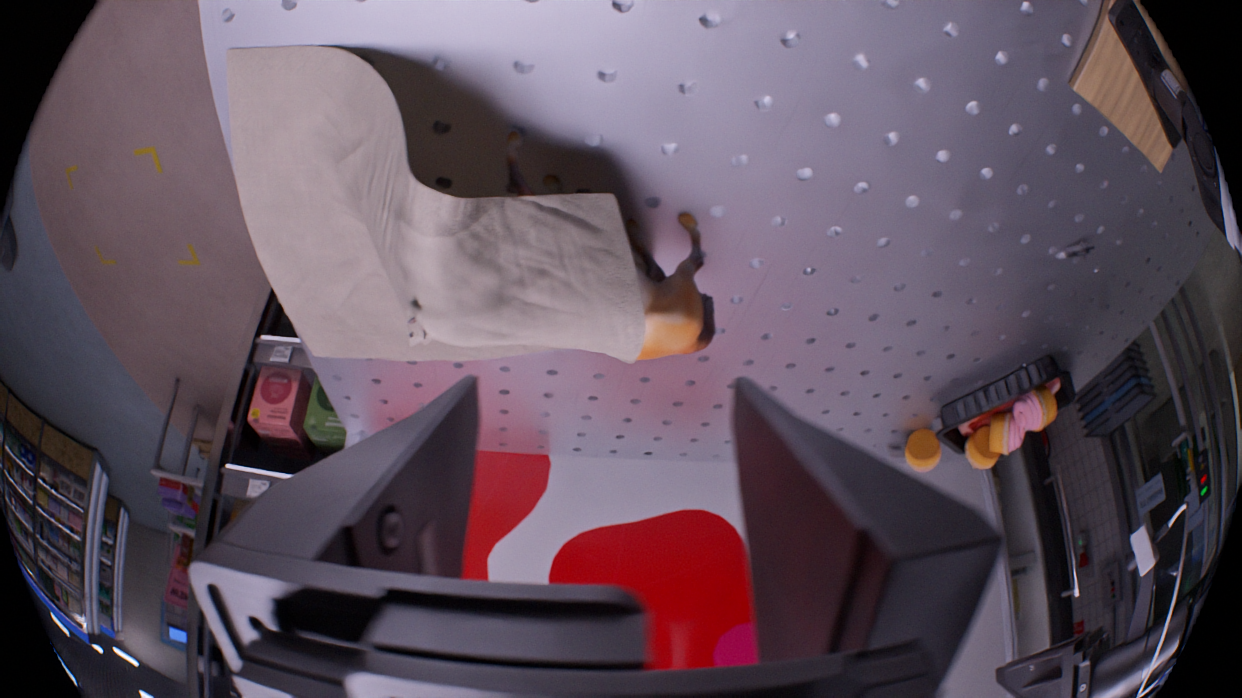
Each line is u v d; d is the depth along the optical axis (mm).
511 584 59
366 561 72
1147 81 213
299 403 1067
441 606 57
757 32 294
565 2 278
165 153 1229
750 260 475
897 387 677
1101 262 449
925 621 66
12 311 1629
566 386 653
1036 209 399
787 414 110
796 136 362
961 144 352
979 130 338
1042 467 1107
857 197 409
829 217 429
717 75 323
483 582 59
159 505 4966
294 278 470
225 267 1719
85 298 1735
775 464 105
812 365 625
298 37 271
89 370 2303
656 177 398
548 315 313
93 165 1142
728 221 436
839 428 787
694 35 298
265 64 281
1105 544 1966
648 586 746
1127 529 1801
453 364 612
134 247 1542
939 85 311
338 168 352
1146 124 264
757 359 611
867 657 55
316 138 340
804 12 279
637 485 823
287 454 1143
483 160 378
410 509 90
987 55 280
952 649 68
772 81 325
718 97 338
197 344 2133
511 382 643
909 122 342
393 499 83
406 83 317
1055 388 656
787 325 558
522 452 815
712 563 778
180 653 5607
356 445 92
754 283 501
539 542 753
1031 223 415
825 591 79
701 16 298
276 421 1007
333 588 55
